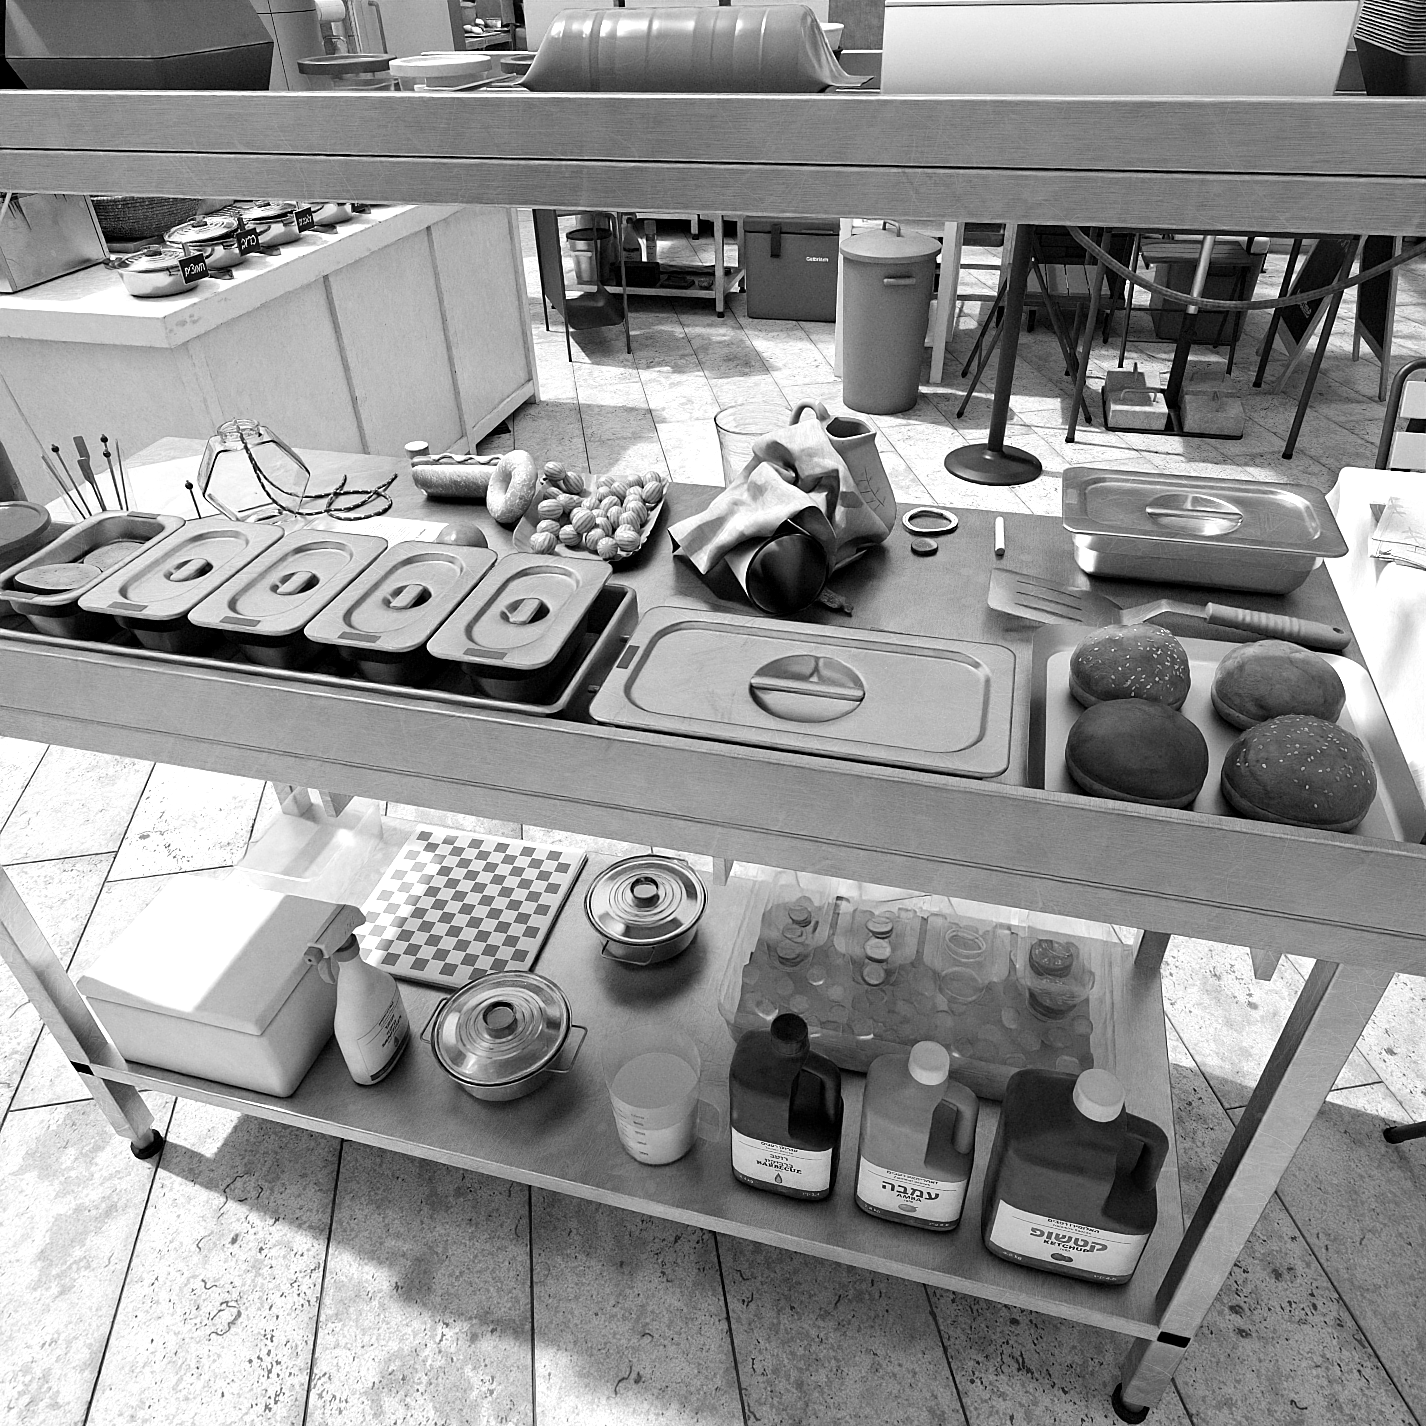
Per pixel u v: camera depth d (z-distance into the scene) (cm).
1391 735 84.6
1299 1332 133.8
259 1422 128.4
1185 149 48.2
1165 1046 140.5
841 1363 132.2
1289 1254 141.7
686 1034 143.8
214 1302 139.9
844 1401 128.8
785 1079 113.1
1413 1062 164.9
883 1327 135.5
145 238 270.7
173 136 60.2
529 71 58.8
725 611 103.8
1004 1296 116.5
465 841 174.1
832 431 113.2
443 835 175.4
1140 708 82.0
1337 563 163.0
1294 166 47.5
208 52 69.8
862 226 393.2
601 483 127.1
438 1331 136.4
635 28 56.9
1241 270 411.3
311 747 88.3
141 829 215.6
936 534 119.0
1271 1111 88.1
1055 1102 108.6
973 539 117.8
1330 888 70.1
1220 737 87.8
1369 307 399.2
